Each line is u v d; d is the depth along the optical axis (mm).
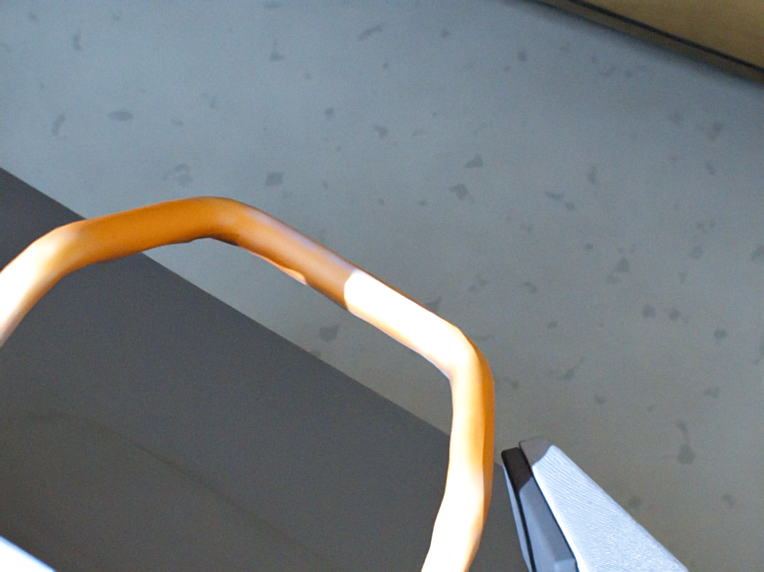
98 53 434
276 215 417
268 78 425
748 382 391
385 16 424
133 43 433
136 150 427
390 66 421
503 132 412
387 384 404
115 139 429
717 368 393
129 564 193
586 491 163
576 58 413
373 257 411
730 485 387
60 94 434
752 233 398
